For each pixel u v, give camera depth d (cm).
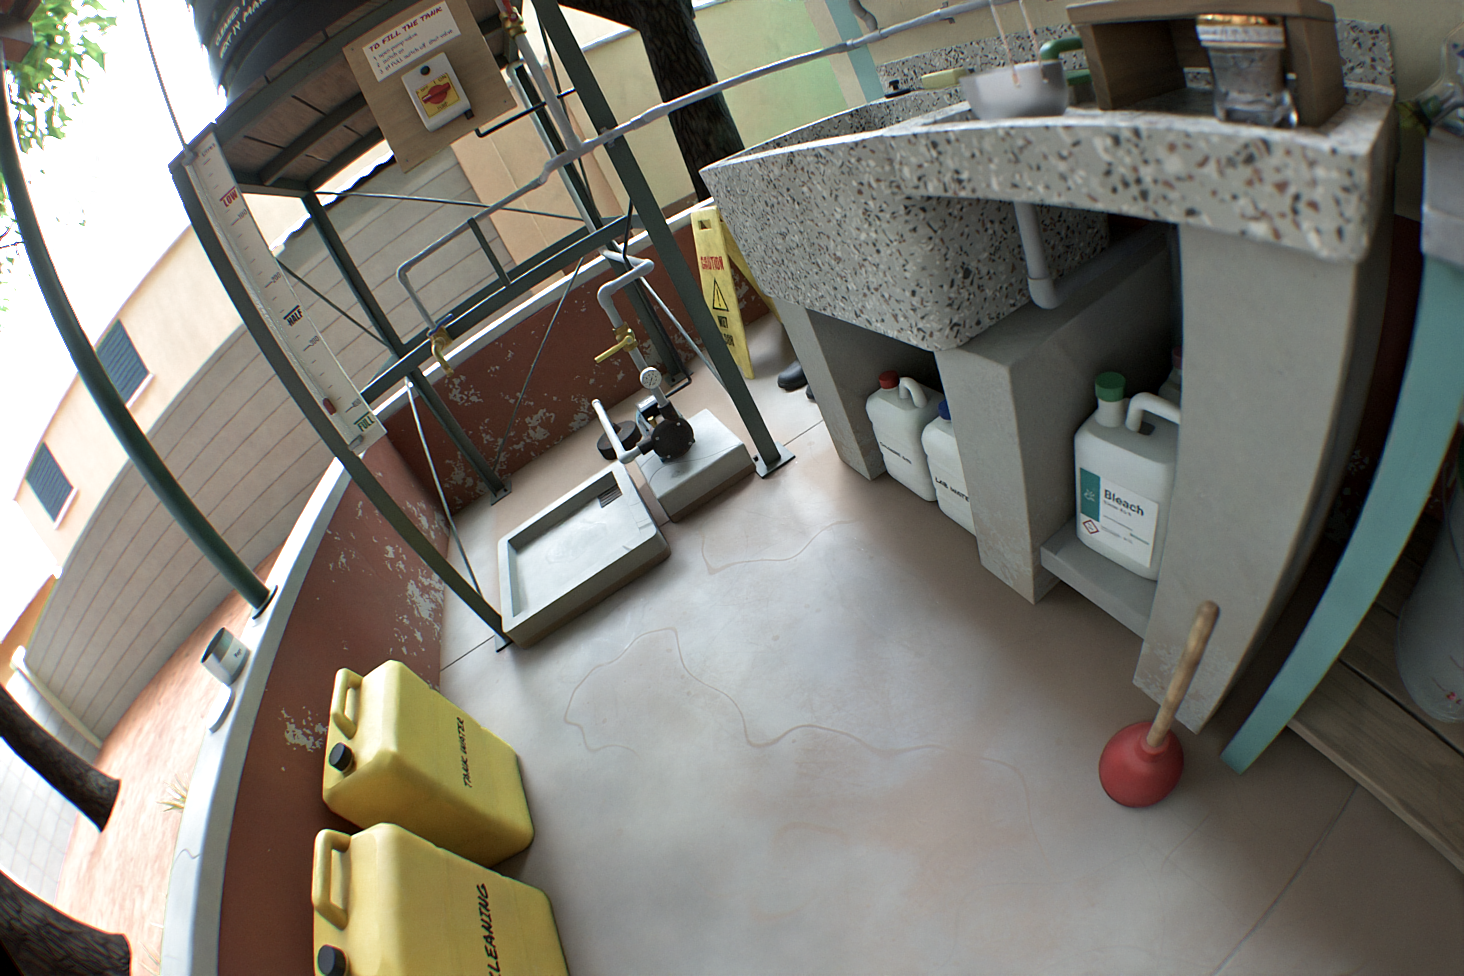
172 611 304.5
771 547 130.6
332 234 146.9
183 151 55.6
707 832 80.1
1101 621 82.1
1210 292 32.2
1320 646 32.9
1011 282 69.5
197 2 45.1
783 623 111.5
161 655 303.6
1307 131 23.3
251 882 38.4
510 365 208.6
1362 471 55.2
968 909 56.0
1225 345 33.3
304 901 45.3
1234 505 39.7
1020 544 84.1
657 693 108.5
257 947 30.3
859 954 56.0
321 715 80.8
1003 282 68.8
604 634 128.3
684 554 140.7
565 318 211.4
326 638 97.3
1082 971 41.7
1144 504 61.7
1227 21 20.2
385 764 65.4
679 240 218.6
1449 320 13.5
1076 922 47.8
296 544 107.3
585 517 166.6
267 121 74.9
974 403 74.5
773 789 83.1
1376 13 18.4
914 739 81.2
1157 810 54.3
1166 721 48.9
